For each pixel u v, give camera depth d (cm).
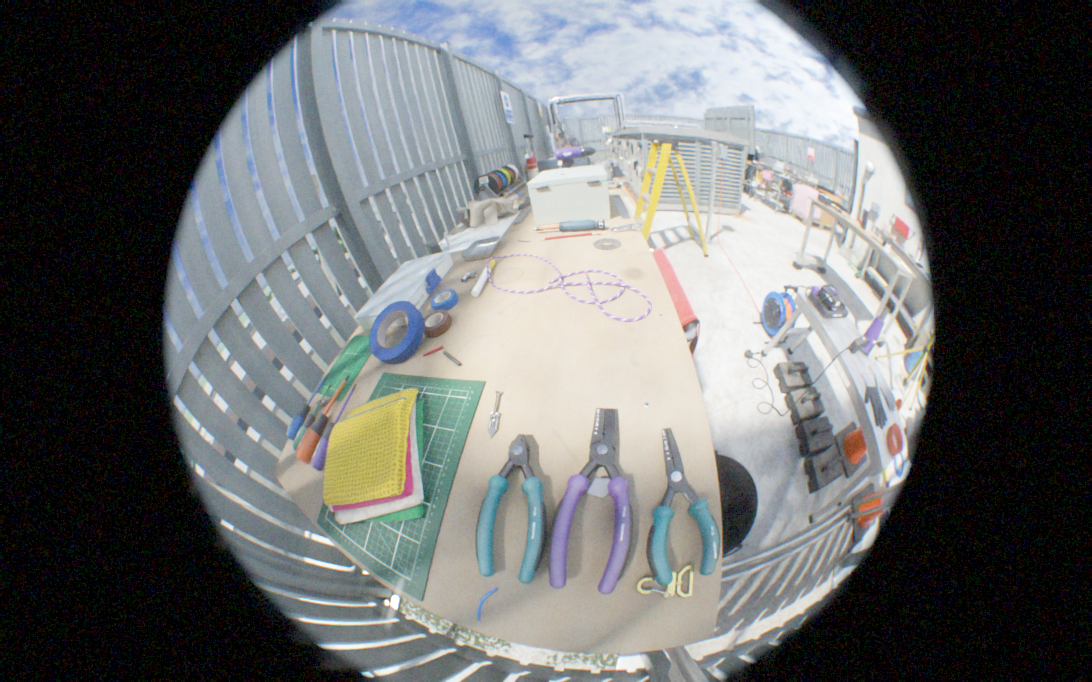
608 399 28.3
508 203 89.7
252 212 26.7
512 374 33.7
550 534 16.7
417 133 95.4
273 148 25.0
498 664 21.8
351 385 37.2
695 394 26.0
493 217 89.1
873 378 31.0
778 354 106.7
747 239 216.7
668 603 10.4
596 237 62.9
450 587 13.9
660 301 39.5
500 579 14.8
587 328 37.8
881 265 88.9
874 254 99.9
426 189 113.4
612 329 36.7
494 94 181.0
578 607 12.0
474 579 14.8
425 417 29.9
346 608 20.9
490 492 20.4
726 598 34.0
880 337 60.9
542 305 44.1
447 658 19.6
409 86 75.7
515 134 252.9
